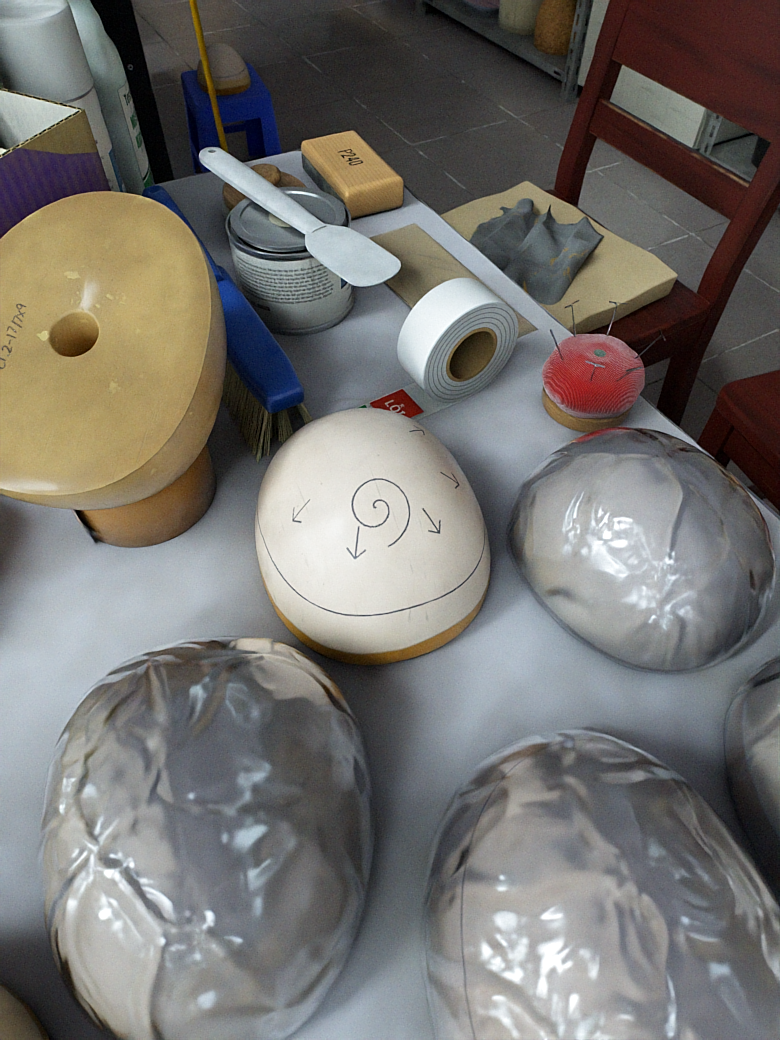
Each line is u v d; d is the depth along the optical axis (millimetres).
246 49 2795
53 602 427
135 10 3068
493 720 382
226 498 478
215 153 589
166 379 358
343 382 549
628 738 376
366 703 388
